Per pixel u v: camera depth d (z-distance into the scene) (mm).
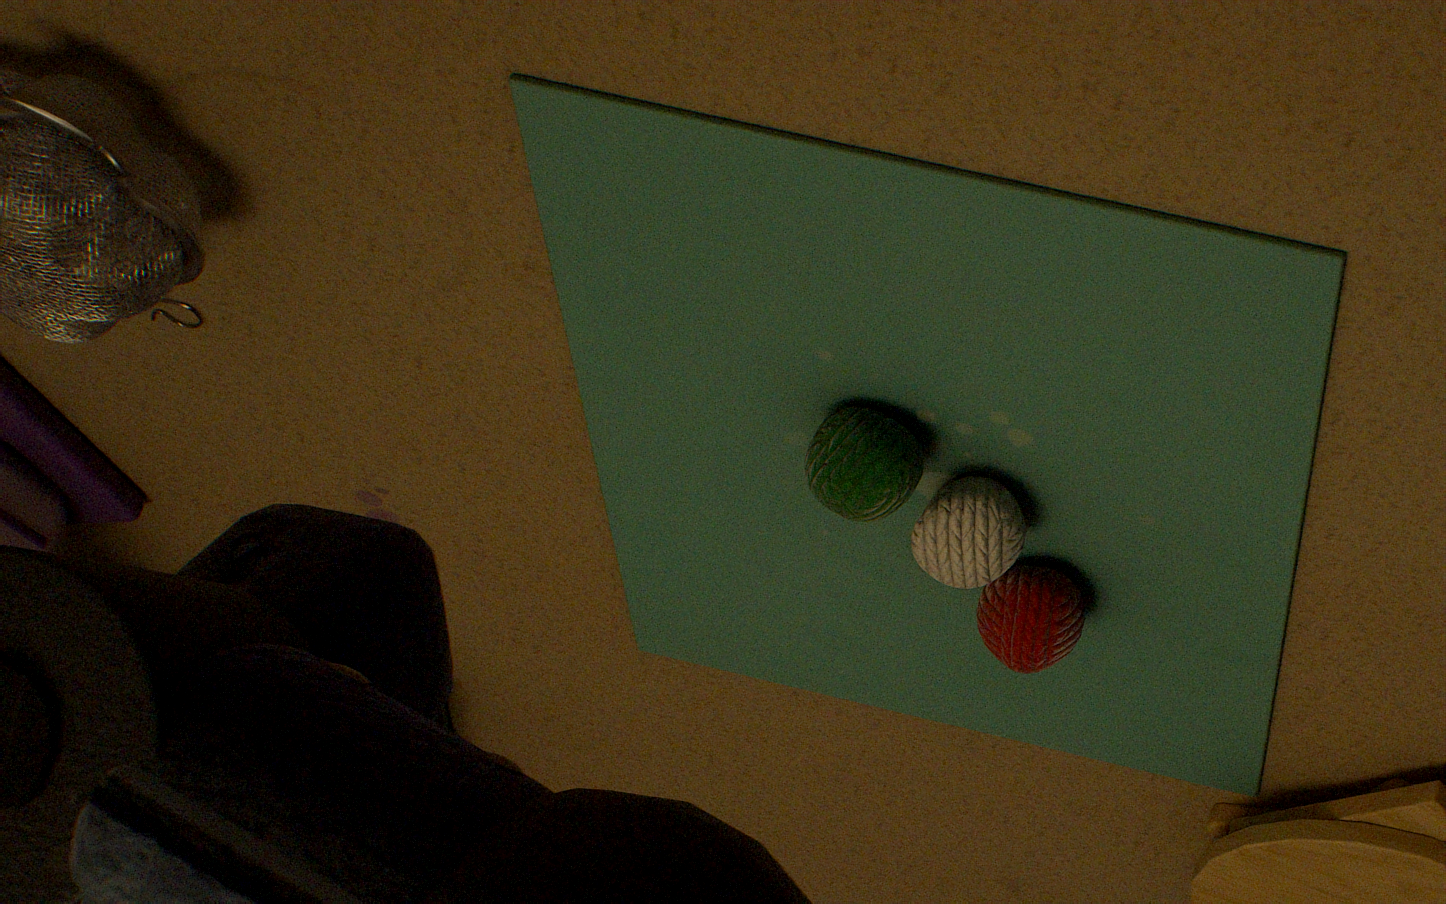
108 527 720
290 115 549
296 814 131
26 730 133
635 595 673
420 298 592
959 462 588
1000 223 517
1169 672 638
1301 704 639
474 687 744
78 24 542
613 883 127
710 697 713
